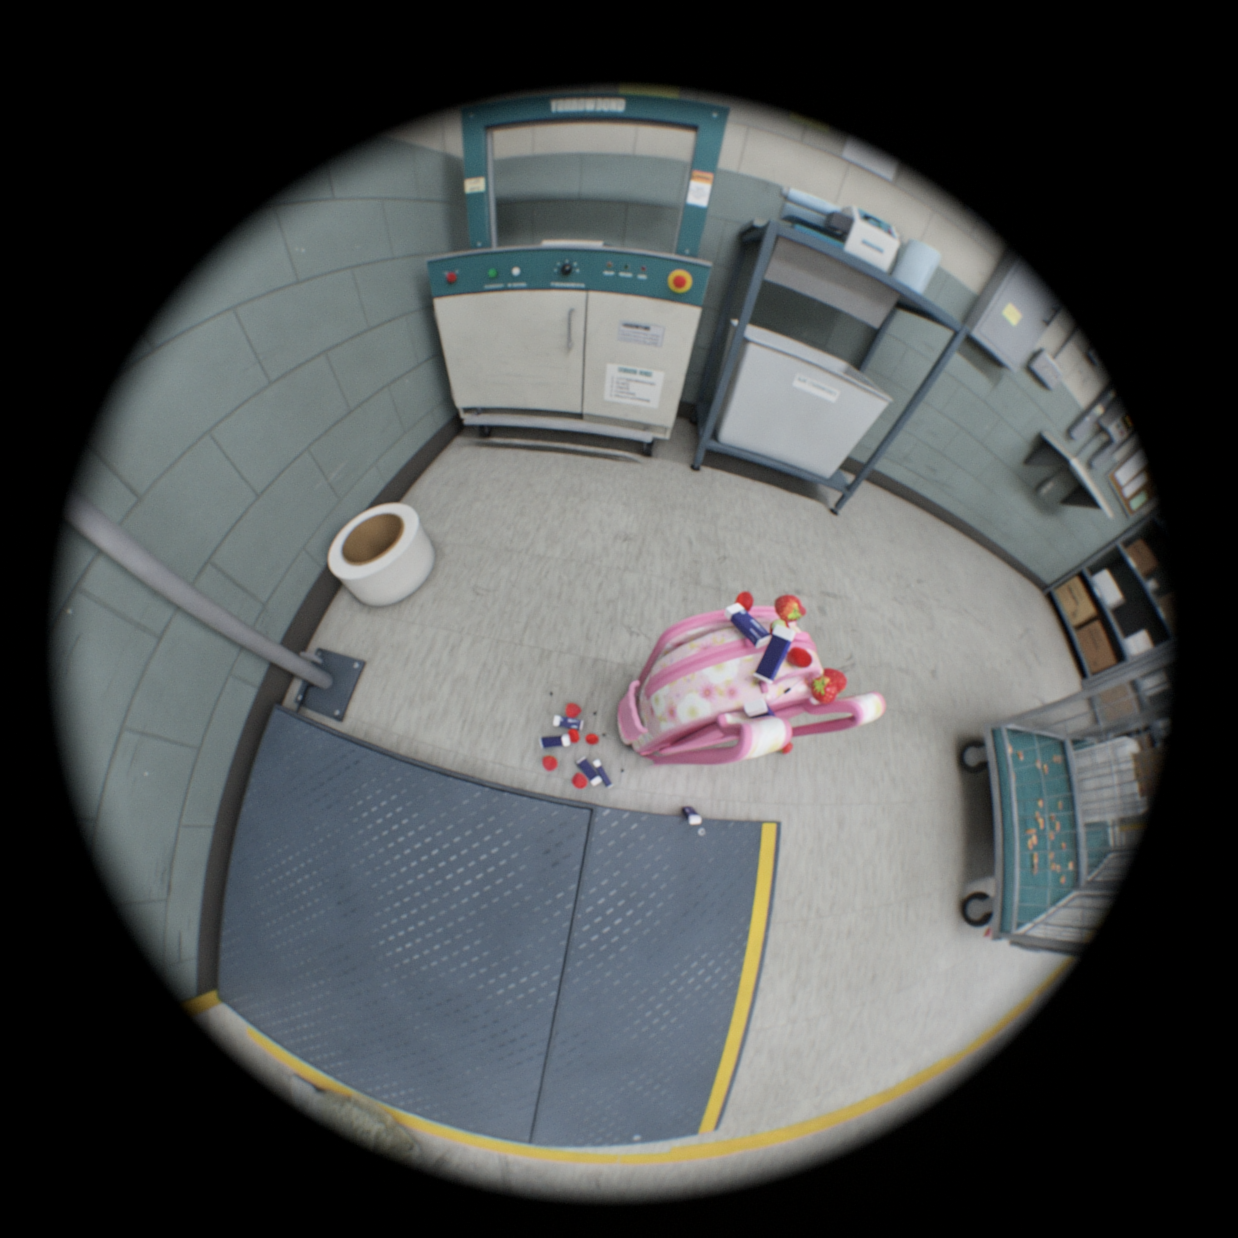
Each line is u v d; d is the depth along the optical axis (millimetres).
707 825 616
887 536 1235
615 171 450
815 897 559
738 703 355
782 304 831
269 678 584
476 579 870
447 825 543
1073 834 422
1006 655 1014
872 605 995
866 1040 339
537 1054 332
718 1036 388
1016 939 263
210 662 406
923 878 563
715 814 649
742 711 361
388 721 666
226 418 303
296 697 639
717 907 537
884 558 1144
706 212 451
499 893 496
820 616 936
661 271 547
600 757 689
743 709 357
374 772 566
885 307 478
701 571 959
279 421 433
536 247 498
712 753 327
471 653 769
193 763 350
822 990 438
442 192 394
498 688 736
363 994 332
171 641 306
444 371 958
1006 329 409
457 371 875
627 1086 310
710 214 565
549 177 471
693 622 427
